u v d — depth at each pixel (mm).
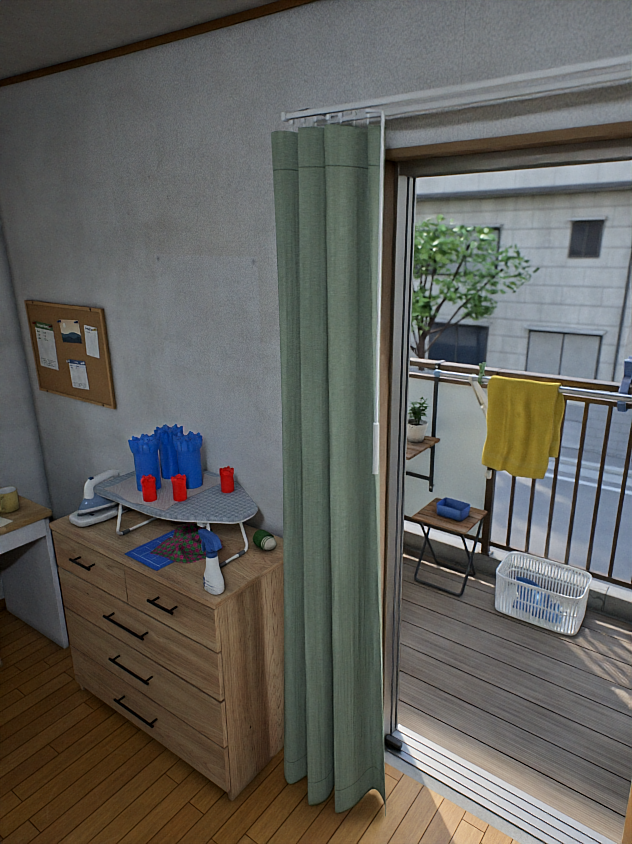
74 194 2356
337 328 1471
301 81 1633
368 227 1488
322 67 1586
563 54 1256
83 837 1920
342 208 1393
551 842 1884
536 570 3162
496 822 1948
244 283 1945
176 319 2190
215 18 1733
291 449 1666
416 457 3445
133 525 2238
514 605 2919
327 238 1401
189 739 2053
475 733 2277
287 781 2069
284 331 1557
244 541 2109
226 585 1848
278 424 2017
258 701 2042
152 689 2121
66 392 2758
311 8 1563
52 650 2757
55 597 2683
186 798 2036
